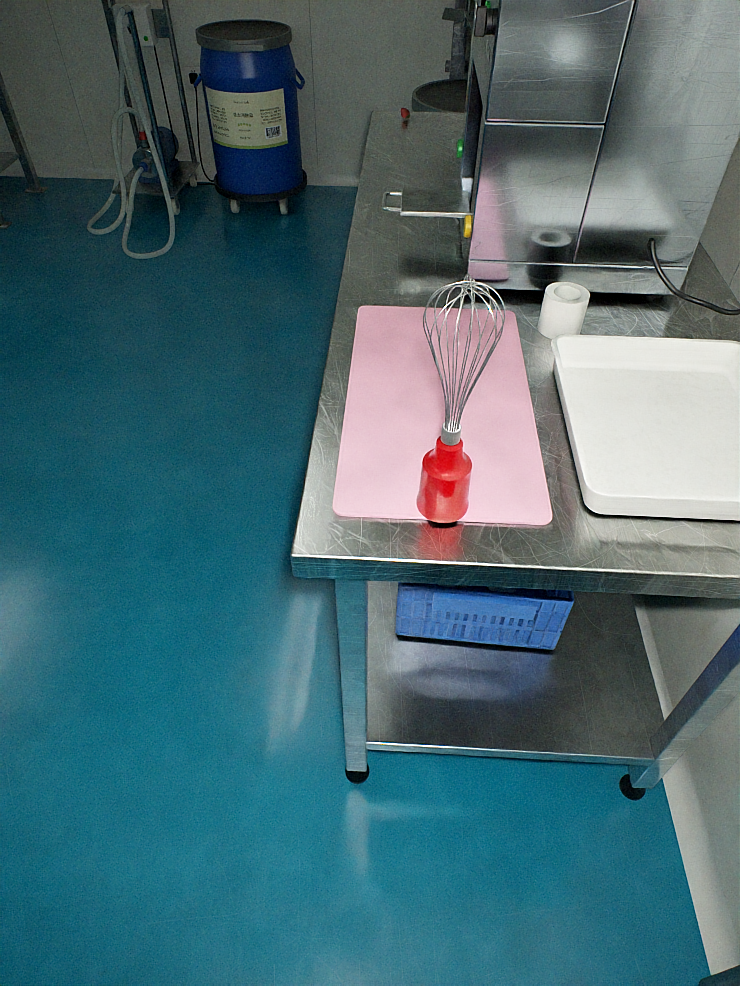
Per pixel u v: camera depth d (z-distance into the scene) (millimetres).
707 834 1151
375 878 1133
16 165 3305
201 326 2350
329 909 1100
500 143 877
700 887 1123
